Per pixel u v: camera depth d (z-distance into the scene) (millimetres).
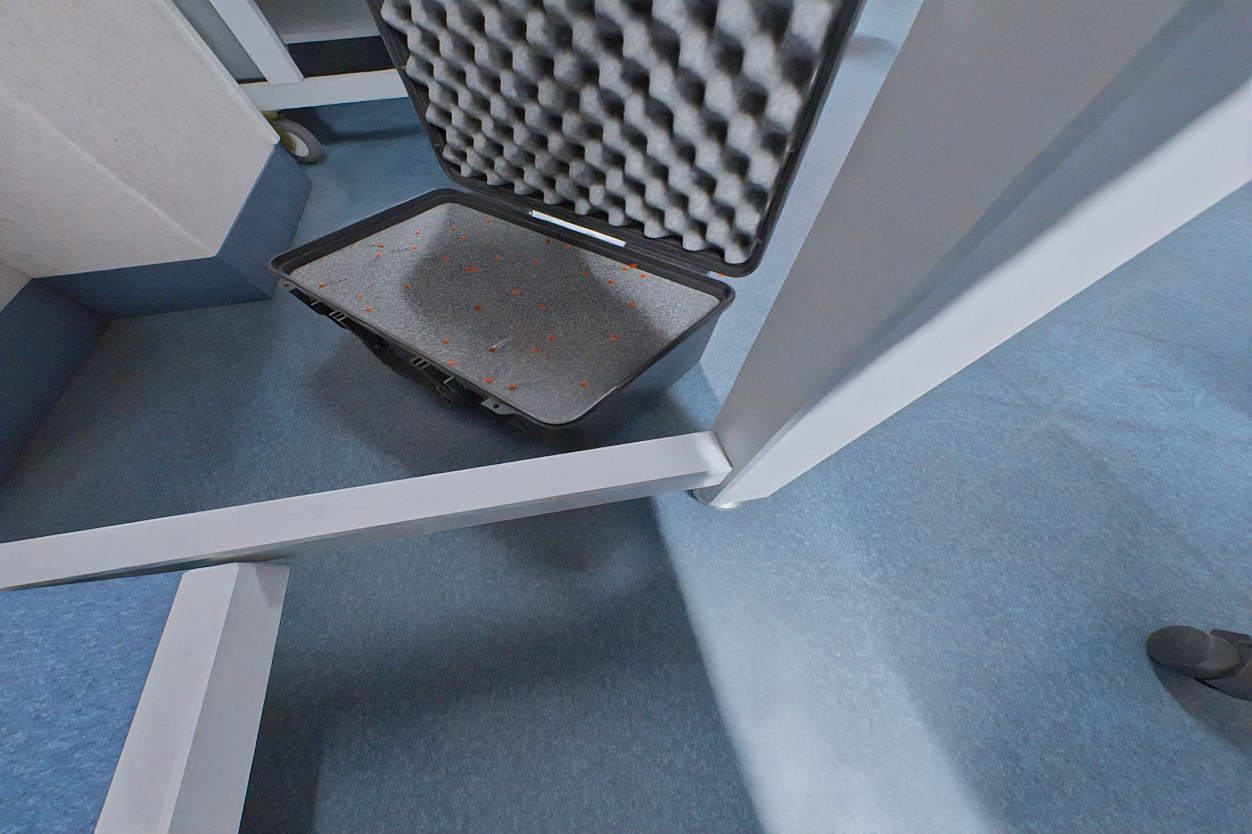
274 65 788
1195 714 324
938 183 92
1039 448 465
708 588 392
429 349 422
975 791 303
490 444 495
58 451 512
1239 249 658
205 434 519
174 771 203
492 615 385
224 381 571
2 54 396
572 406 373
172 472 488
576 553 415
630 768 318
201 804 208
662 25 287
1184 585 378
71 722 210
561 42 350
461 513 277
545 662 361
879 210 110
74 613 235
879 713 332
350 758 327
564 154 438
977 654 353
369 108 1166
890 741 321
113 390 569
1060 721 325
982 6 75
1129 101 63
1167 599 372
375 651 371
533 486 286
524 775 318
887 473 454
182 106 601
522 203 541
